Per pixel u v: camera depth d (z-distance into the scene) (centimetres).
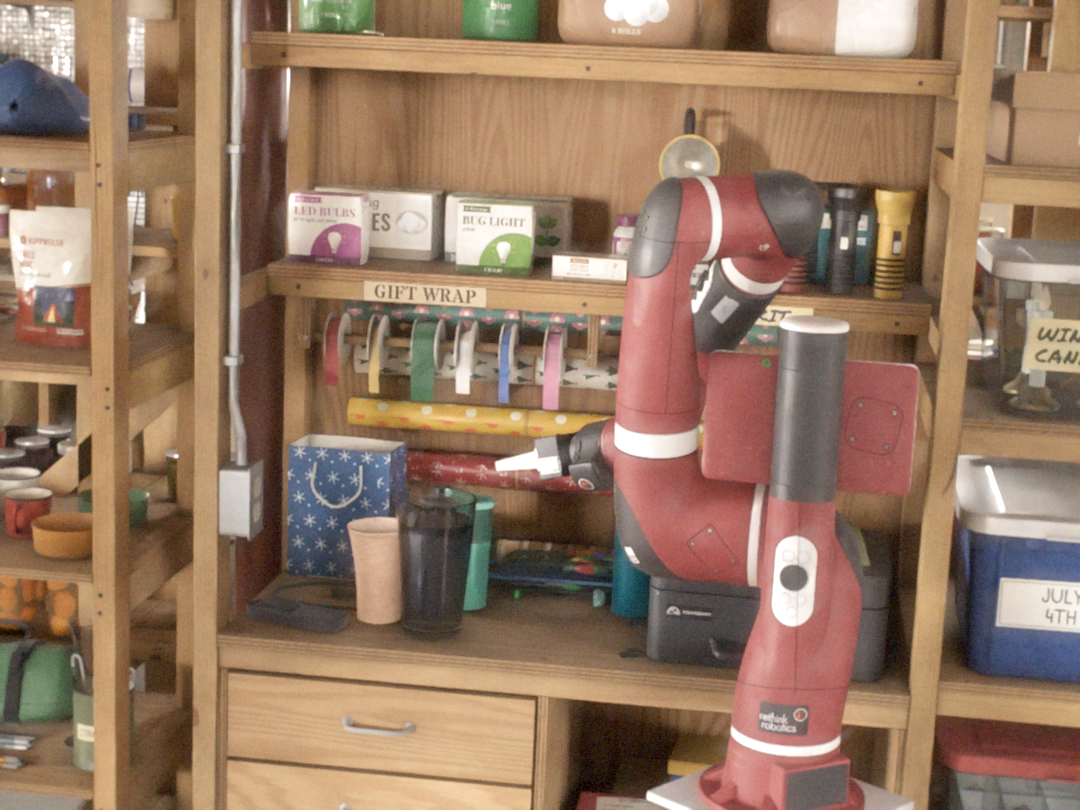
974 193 251.2
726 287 235.5
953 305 254.5
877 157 304.2
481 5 286.9
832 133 304.5
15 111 284.9
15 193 358.0
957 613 296.1
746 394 220.9
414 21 310.9
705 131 307.4
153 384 301.0
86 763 305.1
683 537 226.1
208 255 268.5
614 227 312.7
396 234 306.4
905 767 268.2
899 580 311.9
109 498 287.2
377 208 306.0
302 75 310.2
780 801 218.9
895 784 269.4
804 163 306.1
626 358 223.4
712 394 222.1
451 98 312.5
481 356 314.7
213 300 269.7
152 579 307.1
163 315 380.0
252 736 282.0
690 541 225.9
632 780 317.8
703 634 273.0
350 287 291.7
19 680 323.4
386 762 279.6
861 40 271.4
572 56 269.8
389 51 273.6
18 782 299.5
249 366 330.0
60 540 296.3
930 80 263.2
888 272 281.3
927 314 279.4
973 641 268.7
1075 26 309.0
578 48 269.5
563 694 274.2
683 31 276.6
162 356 304.7
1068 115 249.3
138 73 617.4
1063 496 276.8
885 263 281.4
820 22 272.2
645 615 296.7
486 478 318.6
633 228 306.1
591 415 316.0
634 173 310.5
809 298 281.5
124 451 289.9
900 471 218.9
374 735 279.0
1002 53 656.7
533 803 289.2
